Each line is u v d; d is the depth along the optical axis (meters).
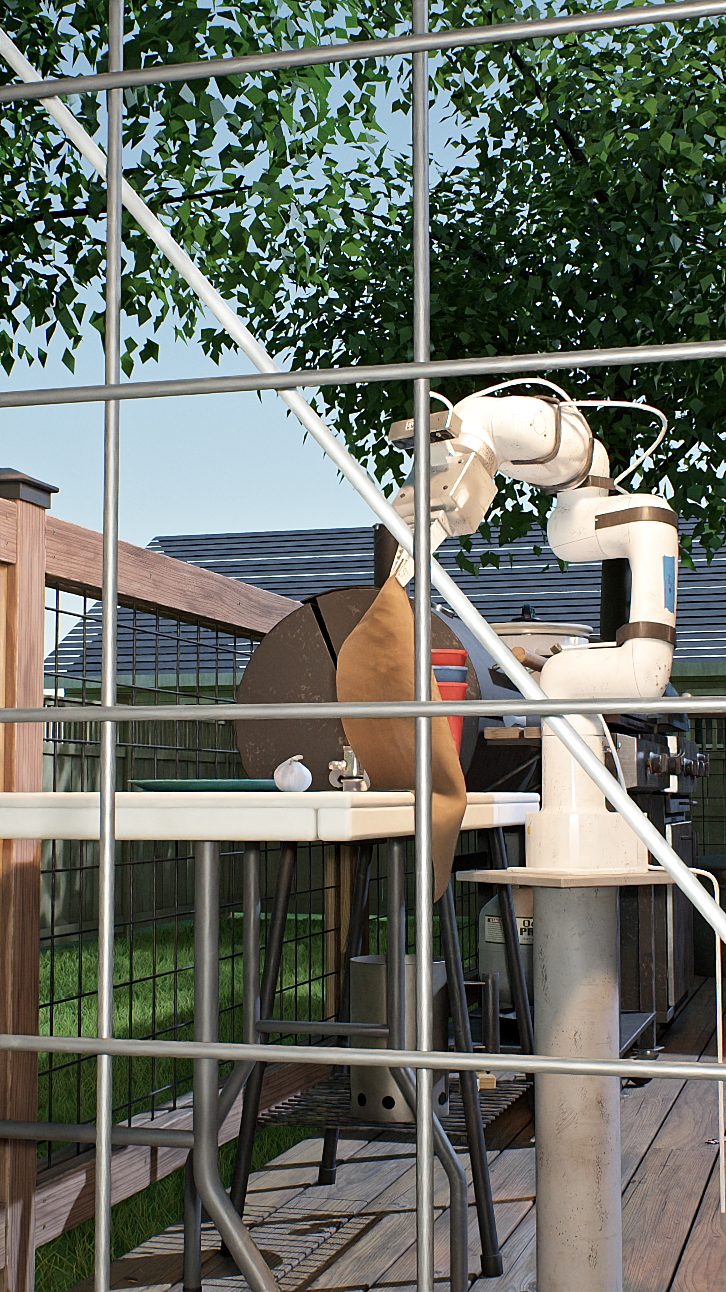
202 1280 2.607
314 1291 2.550
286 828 1.576
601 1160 2.101
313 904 15.980
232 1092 2.495
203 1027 1.673
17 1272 2.417
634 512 2.140
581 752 0.507
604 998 2.122
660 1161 3.447
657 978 4.832
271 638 2.797
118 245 0.548
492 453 2.019
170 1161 2.970
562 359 0.498
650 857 4.369
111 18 0.553
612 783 0.504
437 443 1.984
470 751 2.691
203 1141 1.664
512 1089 3.076
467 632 2.874
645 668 2.100
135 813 1.617
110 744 0.533
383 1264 2.694
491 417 2.017
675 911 4.906
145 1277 2.624
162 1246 2.804
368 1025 2.454
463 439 2.010
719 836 15.048
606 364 0.497
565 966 2.119
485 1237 2.632
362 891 3.251
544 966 2.137
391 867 2.457
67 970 11.319
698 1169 3.373
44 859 12.623
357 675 1.922
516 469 2.119
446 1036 2.826
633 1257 2.732
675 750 4.563
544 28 0.508
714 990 6.453
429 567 0.511
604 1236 2.095
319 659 2.771
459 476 1.957
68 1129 1.708
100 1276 0.519
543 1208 2.118
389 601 1.908
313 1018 8.765
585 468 2.169
